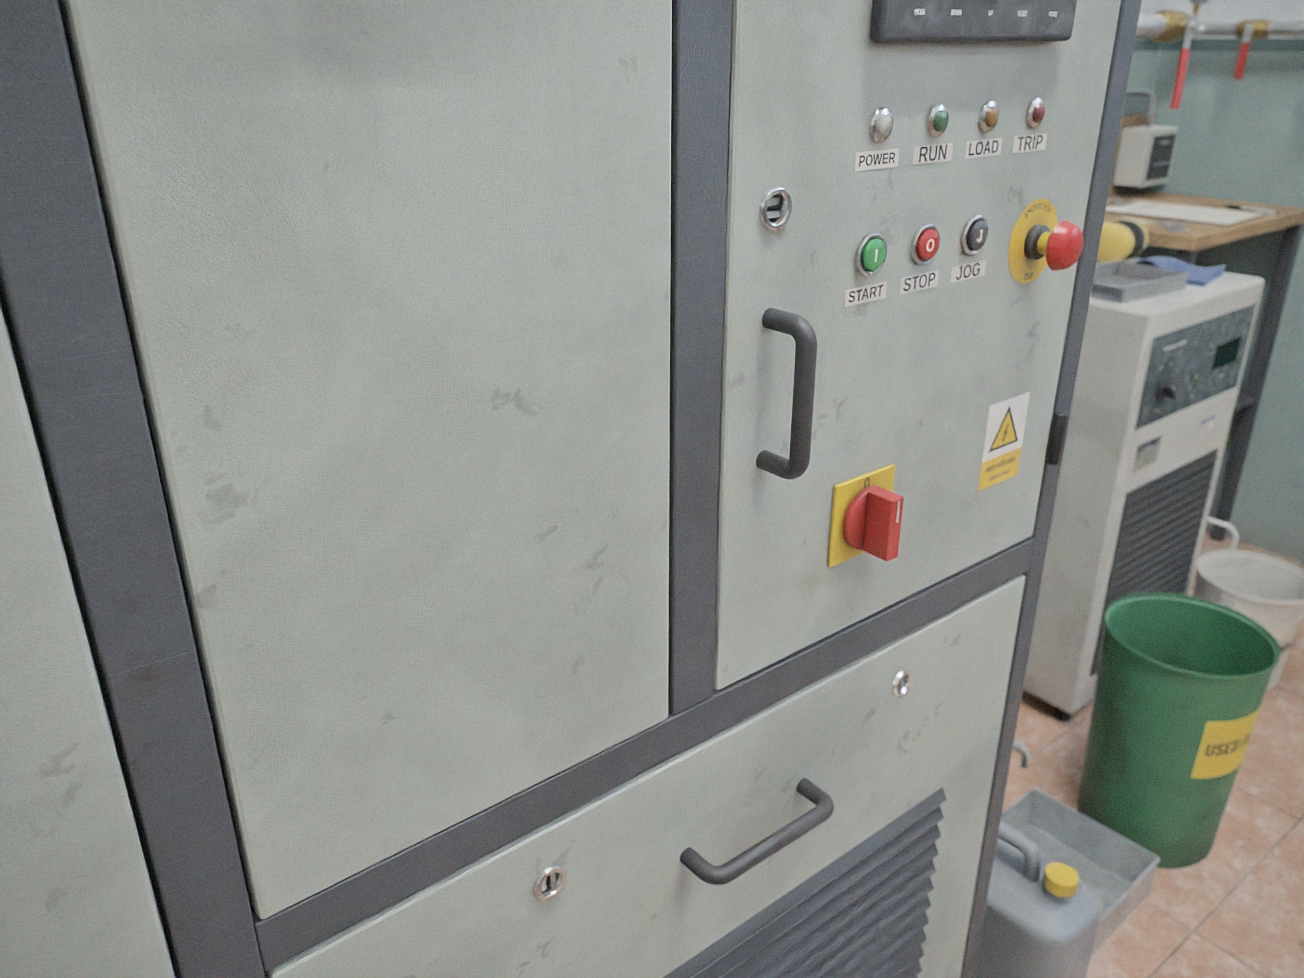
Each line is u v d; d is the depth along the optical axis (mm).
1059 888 1346
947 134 726
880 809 978
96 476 441
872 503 781
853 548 806
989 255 804
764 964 917
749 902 882
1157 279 1826
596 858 734
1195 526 2138
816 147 649
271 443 485
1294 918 1633
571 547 625
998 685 1053
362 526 530
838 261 696
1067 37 760
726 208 623
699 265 618
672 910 813
